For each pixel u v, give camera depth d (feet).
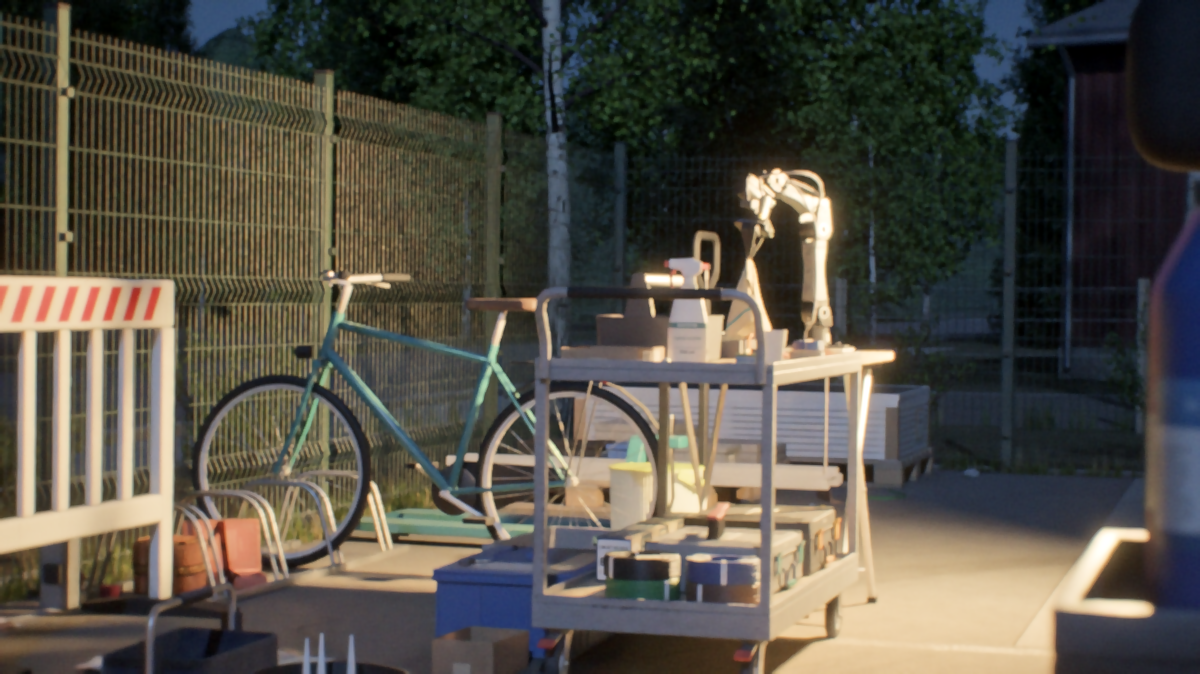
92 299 20.452
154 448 21.819
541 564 17.941
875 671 19.105
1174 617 3.671
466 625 19.621
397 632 20.927
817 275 23.021
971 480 39.274
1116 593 4.450
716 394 38.200
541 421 17.928
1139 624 3.687
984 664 19.546
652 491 24.356
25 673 18.091
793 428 37.824
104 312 20.668
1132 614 3.690
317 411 29.878
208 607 21.651
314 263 29.868
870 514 32.890
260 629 20.998
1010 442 41.100
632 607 17.725
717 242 27.900
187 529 24.222
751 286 22.332
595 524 28.518
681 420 38.381
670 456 24.343
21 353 19.425
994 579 25.472
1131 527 31.513
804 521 19.731
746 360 18.348
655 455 24.313
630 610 17.730
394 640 20.446
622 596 17.963
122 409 21.128
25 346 19.423
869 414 37.449
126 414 21.159
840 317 57.068
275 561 25.590
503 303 24.707
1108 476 40.416
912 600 23.614
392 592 23.695
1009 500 35.477
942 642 20.763
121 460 21.136
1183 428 3.814
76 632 20.667
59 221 23.224
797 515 20.336
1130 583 4.610
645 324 18.913
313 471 26.982
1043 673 19.117
